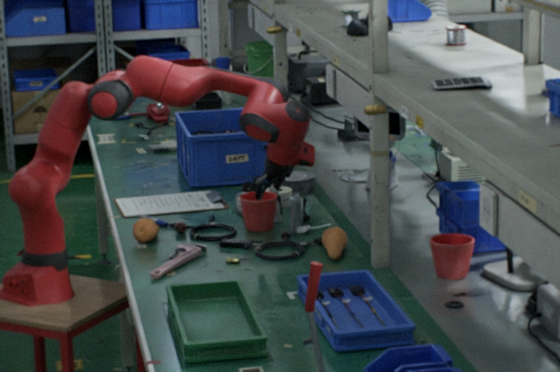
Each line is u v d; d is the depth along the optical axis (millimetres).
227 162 4585
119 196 4514
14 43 8071
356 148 5066
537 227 2497
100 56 8165
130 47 9084
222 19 6340
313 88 5795
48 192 3889
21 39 8072
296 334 3282
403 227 4097
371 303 3449
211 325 3331
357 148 5066
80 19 8229
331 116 5606
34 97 8174
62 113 3843
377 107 3524
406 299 3494
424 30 4274
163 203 4402
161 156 5026
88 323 3891
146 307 3490
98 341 5554
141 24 8493
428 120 3139
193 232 4057
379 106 3533
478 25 9772
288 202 4339
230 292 3515
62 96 3846
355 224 4140
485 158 2763
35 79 8254
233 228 4077
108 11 8111
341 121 5483
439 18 4507
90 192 7757
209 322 3351
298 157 3862
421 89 3383
